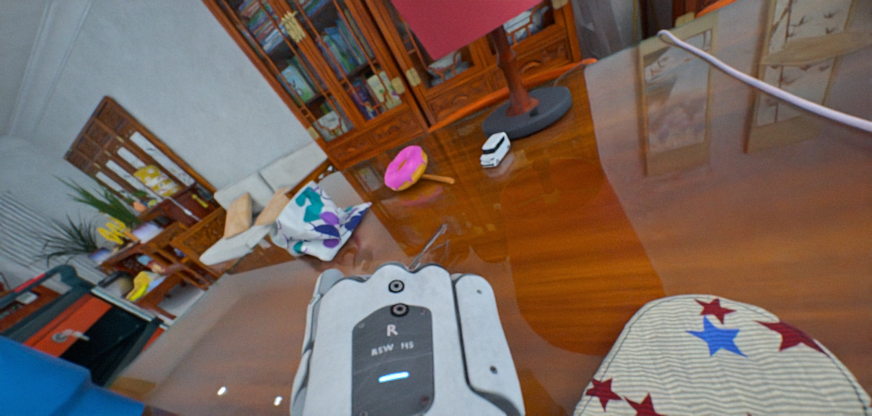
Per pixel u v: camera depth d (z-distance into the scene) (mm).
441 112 1567
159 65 2242
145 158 3024
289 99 1726
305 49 1496
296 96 1704
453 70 1401
